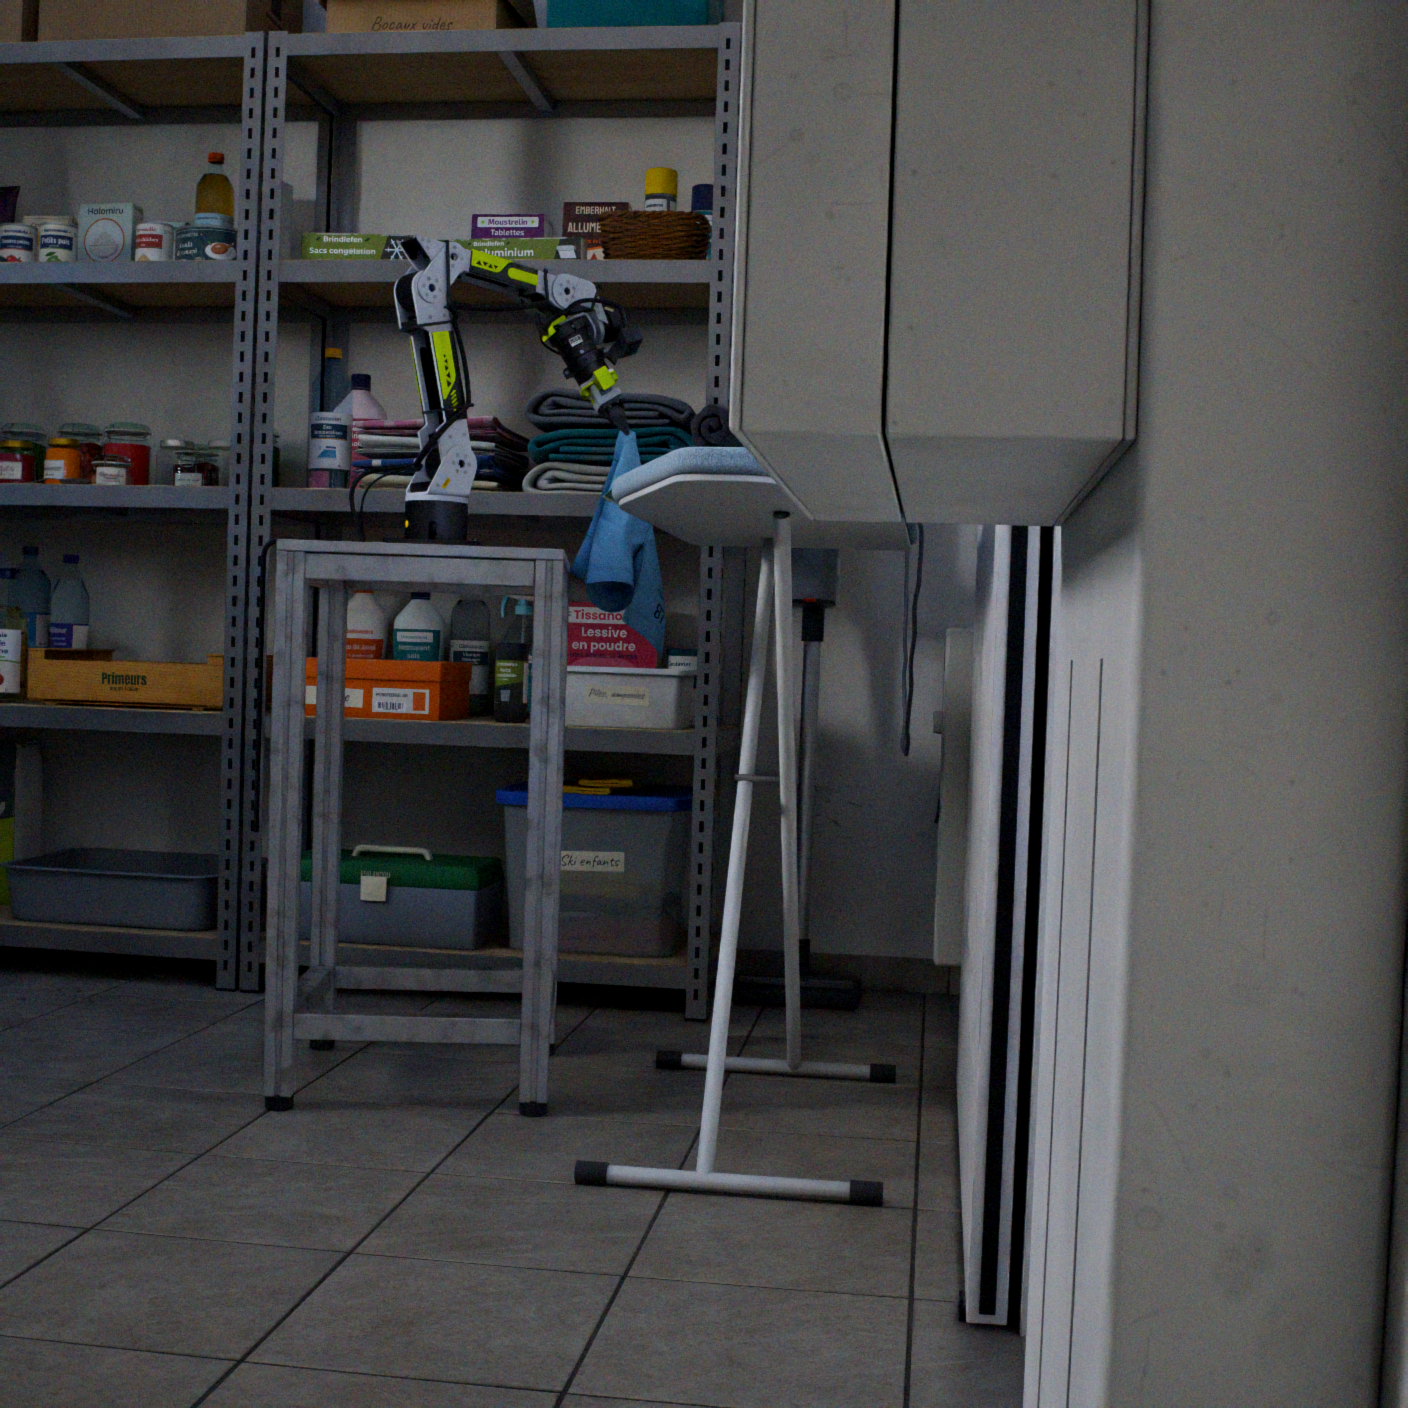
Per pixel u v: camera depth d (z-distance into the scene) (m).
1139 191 0.397
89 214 3.561
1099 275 0.399
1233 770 0.393
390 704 3.232
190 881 3.298
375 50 3.177
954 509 0.591
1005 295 0.402
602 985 3.457
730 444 1.895
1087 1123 0.454
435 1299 1.744
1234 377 0.391
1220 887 0.394
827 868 3.512
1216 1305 0.396
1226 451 0.391
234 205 3.642
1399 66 0.384
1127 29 0.397
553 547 3.570
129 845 3.705
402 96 3.529
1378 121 0.385
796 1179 2.116
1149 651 0.395
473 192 3.575
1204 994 0.395
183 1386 1.510
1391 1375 0.386
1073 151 0.399
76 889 3.331
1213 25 0.389
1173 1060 0.396
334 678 2.788
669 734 3.135
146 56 3.235
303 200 3.622
